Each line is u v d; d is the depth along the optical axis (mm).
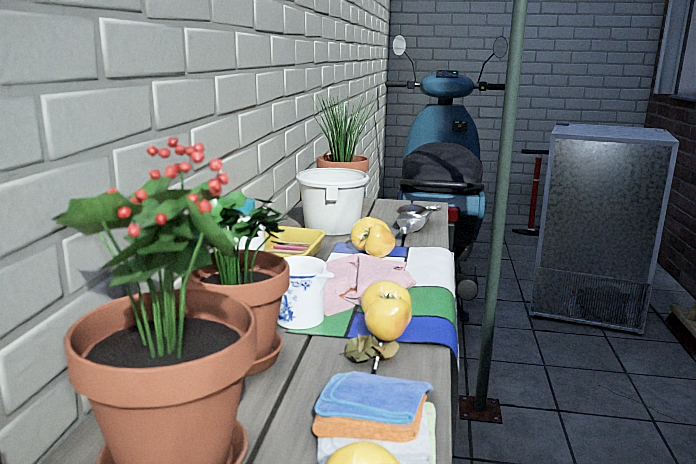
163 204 516
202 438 518
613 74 3774
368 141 3157
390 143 4132
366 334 863
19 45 530
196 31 900
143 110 759
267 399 701
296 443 623
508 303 2840
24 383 564
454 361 1033
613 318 2543
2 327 531
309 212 1327
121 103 705
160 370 462
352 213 1324
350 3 2304
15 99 530
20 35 531
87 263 657
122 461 522
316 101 1784
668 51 3353
